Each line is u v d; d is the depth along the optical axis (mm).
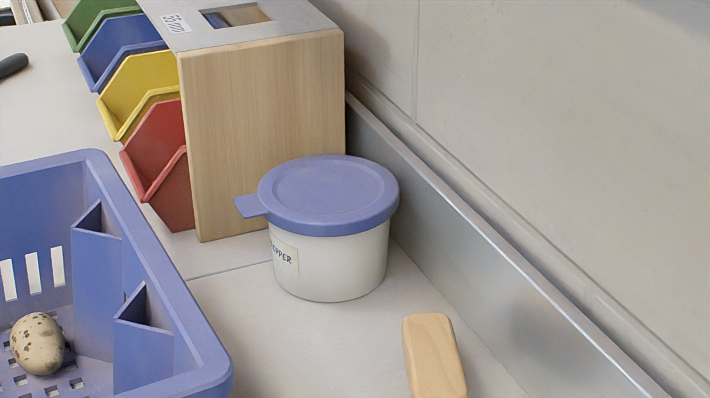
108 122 922
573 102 552
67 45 1227
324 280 714
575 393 573
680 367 509
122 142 899
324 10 916
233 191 791
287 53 750
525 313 611
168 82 993
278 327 701
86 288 640
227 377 477
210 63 727
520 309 617
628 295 541
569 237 587
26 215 682
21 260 692
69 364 665
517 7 587
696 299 485
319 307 722
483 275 657
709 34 437
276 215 691
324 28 768
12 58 1140
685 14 449
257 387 643
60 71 1148
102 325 649
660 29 468
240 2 829
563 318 568
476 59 651
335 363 665
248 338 690
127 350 540
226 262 778
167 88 891
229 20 1057
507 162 640
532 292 597
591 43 523
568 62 548
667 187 488
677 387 516
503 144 640
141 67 973
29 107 1056
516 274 612
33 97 1080
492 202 673
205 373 477
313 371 657
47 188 683
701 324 485
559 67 558
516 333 629
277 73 755
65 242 703
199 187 776
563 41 548
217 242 805
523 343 623
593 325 556
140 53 1000
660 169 490
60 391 635
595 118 535
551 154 586
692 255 481
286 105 772
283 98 768
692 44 449
